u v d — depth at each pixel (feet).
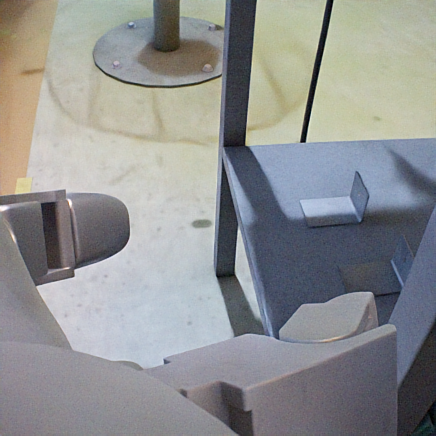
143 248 3.701
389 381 0.313
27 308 0.215
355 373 0.295
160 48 5.401
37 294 0.241
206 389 0.261
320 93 5.088
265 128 4.665
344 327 0.333
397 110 4.977
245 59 2.547
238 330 3.294
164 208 3.966
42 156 4.311
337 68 5.424
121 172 4.211
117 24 5.914
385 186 2.714
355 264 2.348
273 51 5.596
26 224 0.465
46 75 5.149
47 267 0.505
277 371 0.270
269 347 0.310
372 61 5.588
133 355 3.141
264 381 0.258
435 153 2.925
